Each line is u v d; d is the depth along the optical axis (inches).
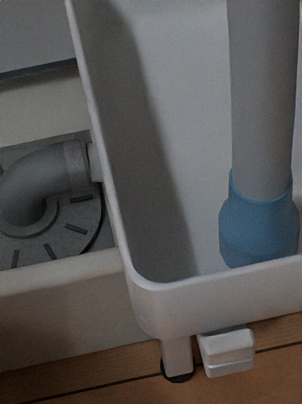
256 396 31.48
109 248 28.53
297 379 31.68
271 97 11.45
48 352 31.64
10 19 30.47
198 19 17.49
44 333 30.49
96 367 32.31
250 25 10.46
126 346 32.61
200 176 15.87
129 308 30.26
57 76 34.11
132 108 16.62
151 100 16.68
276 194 13.26
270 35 10.55
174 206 15.62
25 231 30.99
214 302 13.70
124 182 15.87
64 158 29.52
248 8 10.25
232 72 11.41
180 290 13.19
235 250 14.26
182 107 16.57
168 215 15.55
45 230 31.15
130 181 15.90
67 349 31.74
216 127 16.32
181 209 15.59
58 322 30.07
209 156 16.05
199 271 15.02
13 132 33.05
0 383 32.24
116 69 17.05
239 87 11.49
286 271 13.37
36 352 31.47
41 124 33.14
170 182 15.85
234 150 12.71
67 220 31.35
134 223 15.49
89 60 17.11
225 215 14.23
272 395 31.47
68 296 28.84
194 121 16.41
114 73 17.01
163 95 16.72
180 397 31.62
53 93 33.76
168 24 17.46
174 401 31.57
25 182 29.59
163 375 31.95
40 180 29.52
